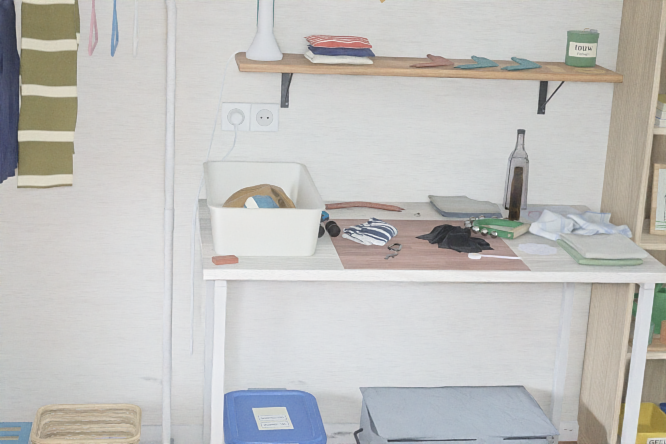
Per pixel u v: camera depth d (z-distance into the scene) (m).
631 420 3.233
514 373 3.882
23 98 3.148
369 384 3.827
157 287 3.652
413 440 3.428
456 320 3.807
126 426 3.580
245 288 3.689
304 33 3.504
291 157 3.598
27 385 3.682
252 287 3.691
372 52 3.360
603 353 3.722
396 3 3.515
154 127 3.521
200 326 3.703
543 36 3.598
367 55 3.317
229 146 3.565
